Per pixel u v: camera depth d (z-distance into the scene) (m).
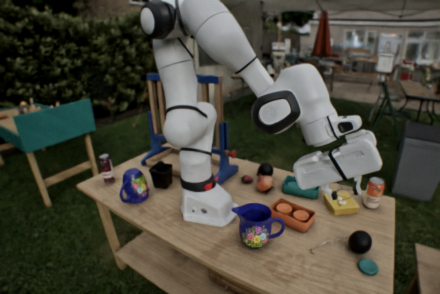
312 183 0.574
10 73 3.004
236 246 0.756
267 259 0.704
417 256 0.883
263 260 0.701
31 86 3.297
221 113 1.028
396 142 3.171
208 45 0.556
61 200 1.987
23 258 1.384
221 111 1.025
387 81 10.039
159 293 1.218
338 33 11.175
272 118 0.529
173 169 1.161
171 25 0.583
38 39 3.191
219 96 0.982
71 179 2.331
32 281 1.237
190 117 0.718
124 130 3.674
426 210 1.794
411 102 5.873
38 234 1.586
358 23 10.468
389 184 2.188
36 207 1.880
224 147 1.085
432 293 0.736
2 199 1.978
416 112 4.859
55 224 1.694
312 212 0.846
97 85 4.233
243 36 0.564
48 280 1.247
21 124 1.532
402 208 1.837
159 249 1.311
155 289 1.241
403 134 1.918
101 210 1.166
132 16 4.500
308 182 0.579
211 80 0.968
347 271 0.644
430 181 1.802
